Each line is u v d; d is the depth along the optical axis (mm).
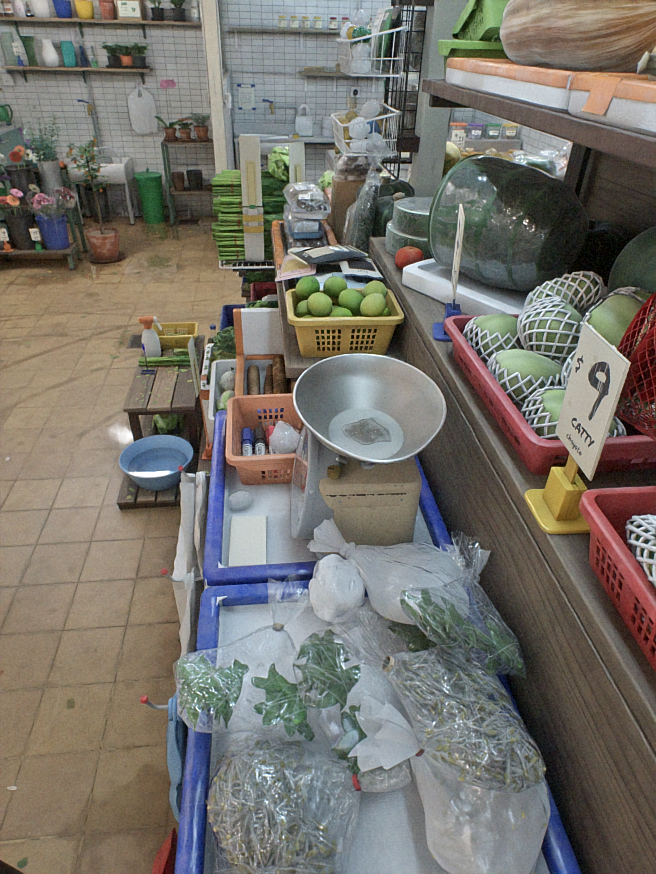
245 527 927
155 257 4915
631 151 568
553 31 799
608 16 707
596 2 717
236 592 803
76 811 1423
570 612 566
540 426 678
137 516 2292
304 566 845
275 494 1014
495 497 741
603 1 710
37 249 4510
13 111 5357
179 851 548
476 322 889
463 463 857
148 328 2723
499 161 1069
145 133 5542
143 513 2307
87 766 1511
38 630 1848
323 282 1318
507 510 705
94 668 1743
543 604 622
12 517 2271
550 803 589
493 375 792
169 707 764
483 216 1032
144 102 5385
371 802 610
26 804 1434
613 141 596
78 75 5250
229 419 1072
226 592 802
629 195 1253
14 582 2006
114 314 3912
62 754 1534
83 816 1415
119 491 2345
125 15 4873
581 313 858
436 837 554
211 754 643
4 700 1654
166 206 5940
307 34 5255
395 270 1297
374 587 738
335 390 899
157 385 2589
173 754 775
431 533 921
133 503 2300
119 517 2285
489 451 760
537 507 639
